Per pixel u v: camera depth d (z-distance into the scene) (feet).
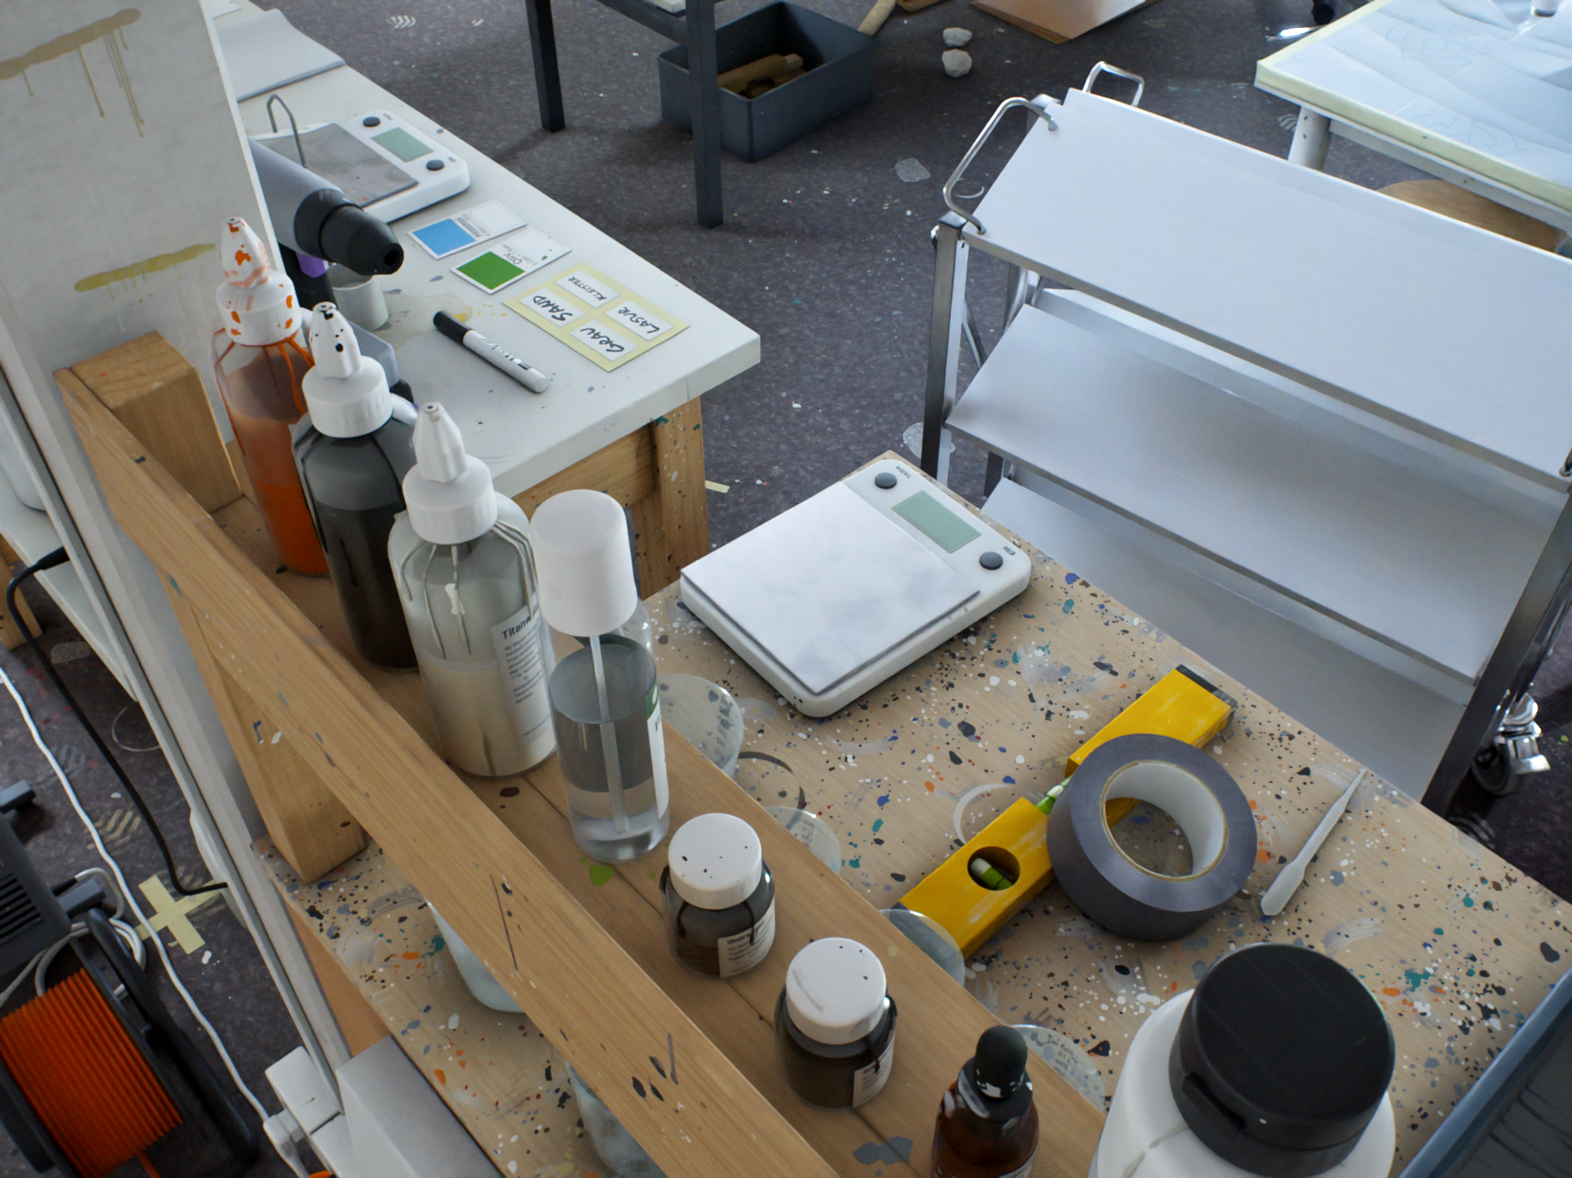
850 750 3.424
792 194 10.462
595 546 1.602
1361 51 6.783
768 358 9.122
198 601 2.334
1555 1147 2.759
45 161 2.232
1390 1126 1.137
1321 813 3.300
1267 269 5.103
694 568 3.693
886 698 3.534
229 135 2.409
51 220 2.285
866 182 10.576
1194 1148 1.117
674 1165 1.918
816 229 10.144
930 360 6.032
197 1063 5.216
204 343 2.578
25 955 5.828
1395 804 3.317
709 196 9.954
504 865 1.705
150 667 3.028
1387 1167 1.119
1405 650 5.338
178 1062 5.165
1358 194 5.185
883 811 3.304
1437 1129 2.792
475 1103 2.827
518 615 1.893
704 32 9.169
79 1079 4.968
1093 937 3.080
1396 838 3.253
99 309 2.412
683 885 1.755
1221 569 6.565
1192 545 5.706
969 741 3.443
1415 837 3.255
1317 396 5.986
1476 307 4.830
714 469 8.394
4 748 6.991
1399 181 10.586
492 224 4.803
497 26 12.315
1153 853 3.226
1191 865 3.204
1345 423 5.740
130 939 6.219
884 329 9.333
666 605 3.750
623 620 1.696
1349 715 6.093
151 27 2.234
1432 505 5.446
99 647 3.524
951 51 11.633
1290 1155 1.062
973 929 3.010
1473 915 3.117
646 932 1.919
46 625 7.547
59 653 7.413
